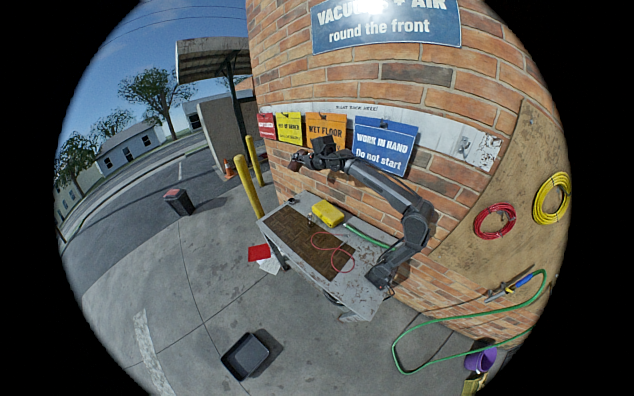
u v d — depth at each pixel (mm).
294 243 696
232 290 1100
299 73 580
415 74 294
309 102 645
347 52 386
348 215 837
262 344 699
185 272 1177
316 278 545
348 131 597
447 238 452
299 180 1100
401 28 219
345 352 680
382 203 663
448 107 280
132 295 715
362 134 517
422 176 458
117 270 864
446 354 424
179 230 1694
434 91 285
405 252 323
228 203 2206
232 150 2977
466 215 361
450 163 357
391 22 222
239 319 885
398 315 848
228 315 898
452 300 530
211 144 2559
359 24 283
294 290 1136
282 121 811
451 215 422
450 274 504
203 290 1052
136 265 1064
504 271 243
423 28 178
